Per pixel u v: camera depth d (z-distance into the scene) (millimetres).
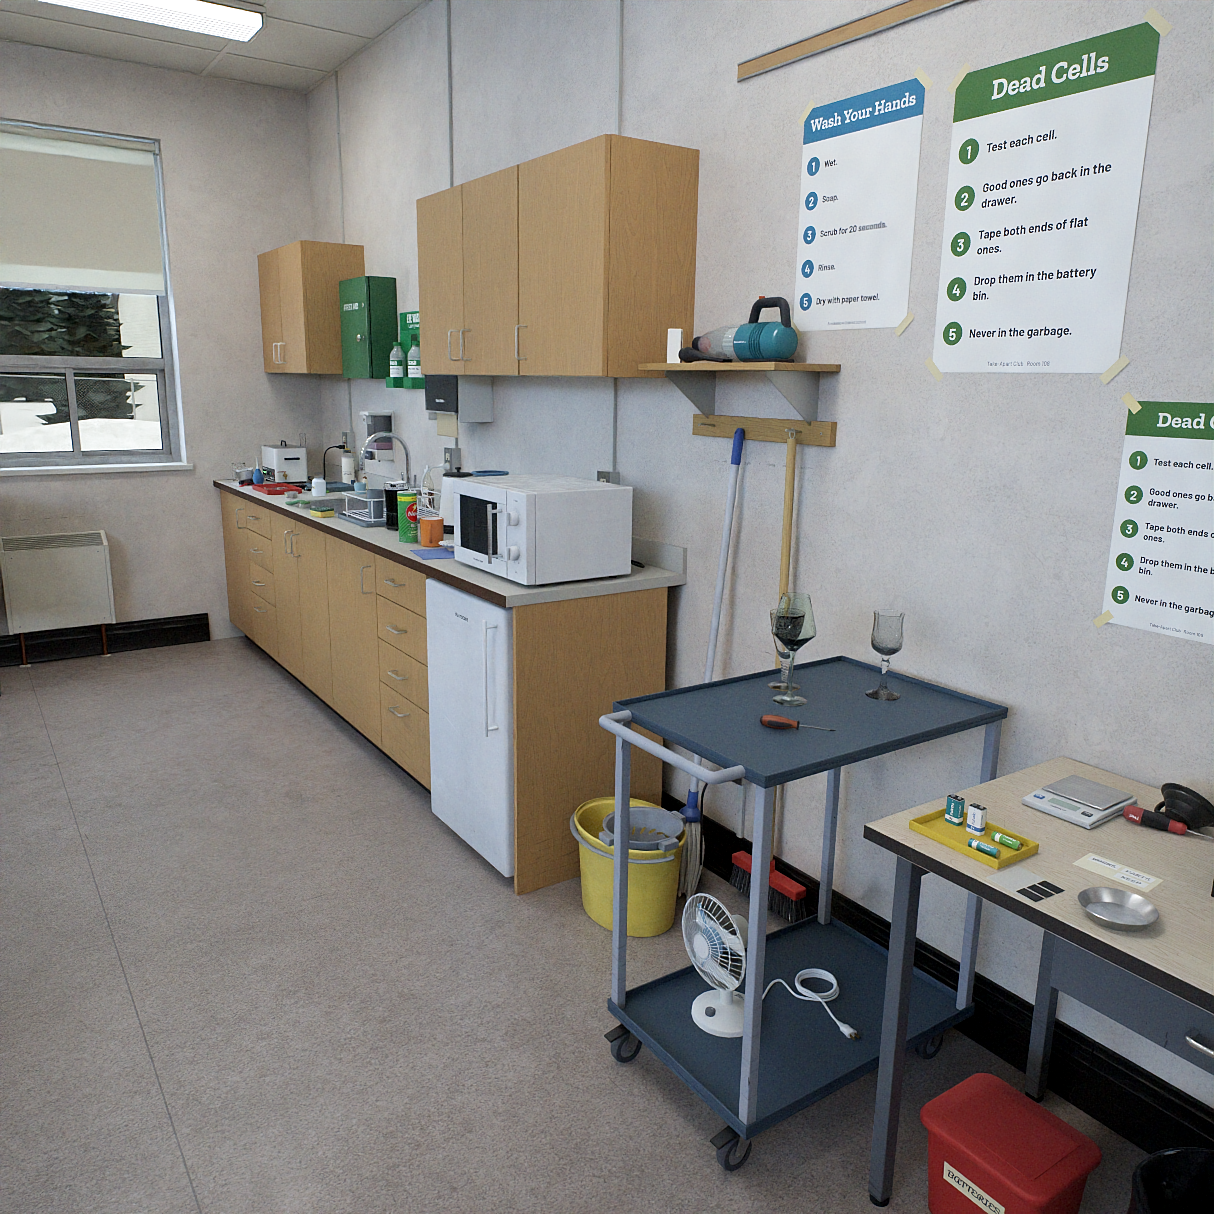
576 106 3180
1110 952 1319
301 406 5560
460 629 2931
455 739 3052
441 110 3972
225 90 5041
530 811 2813
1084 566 1919
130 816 3314
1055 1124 1720
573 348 2777
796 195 2434
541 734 2783
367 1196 1795
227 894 2828
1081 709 1957
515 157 3532
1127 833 1646
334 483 5150
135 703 4445
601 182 2577
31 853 3049
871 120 2220
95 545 5007
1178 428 1743
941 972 2310
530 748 2771
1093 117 1807
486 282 3161
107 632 5205
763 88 2487
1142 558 1821
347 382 5182
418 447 4538
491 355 3188
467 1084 2084
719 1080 1944
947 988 2227
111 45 4541
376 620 3561
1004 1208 1625
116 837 3163
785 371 2369
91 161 4851
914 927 1675
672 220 2705
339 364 4862
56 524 4985
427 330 3574
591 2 3051
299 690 4666
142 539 5225
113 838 3156
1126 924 1333
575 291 2737
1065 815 1684
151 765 3747
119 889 2846
